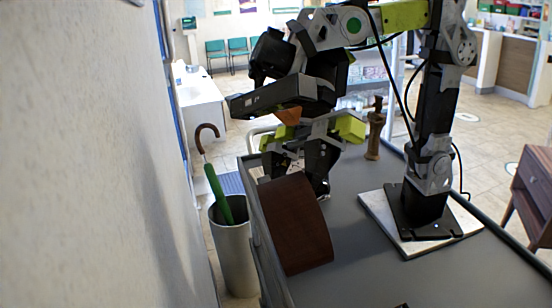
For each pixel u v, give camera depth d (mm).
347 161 786
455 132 2970
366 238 523
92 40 197
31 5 100
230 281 1337
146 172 347
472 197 1931
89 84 181
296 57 346
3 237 67
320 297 418
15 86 87
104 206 171
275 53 344
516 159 2349
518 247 430
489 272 408
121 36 318
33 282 77
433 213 515
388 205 584
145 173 339
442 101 412
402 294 404
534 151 1168
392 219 544
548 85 3564
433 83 424
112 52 263
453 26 354
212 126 1244
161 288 269
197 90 3322
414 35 5831
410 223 515
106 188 183
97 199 161
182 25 5701
